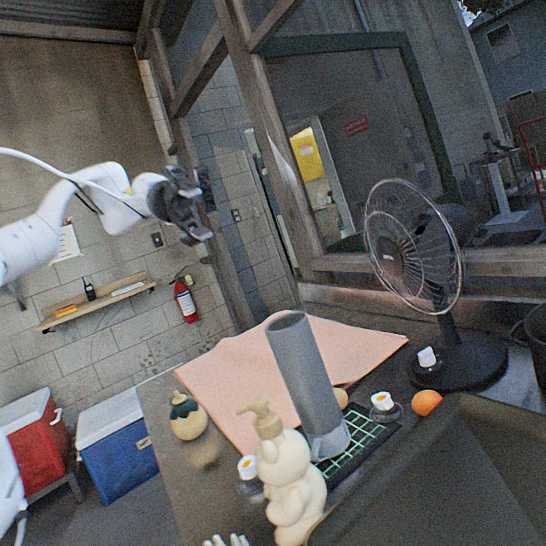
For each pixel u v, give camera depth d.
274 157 1.392
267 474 0.390
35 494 1.609
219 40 1.484
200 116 2.971
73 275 2.273
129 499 1.652
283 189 1.405
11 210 2.106
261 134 1.419
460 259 0.521
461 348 0.646
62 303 2.192
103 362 2.292
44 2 2.065
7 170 2.118
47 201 0.543
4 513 0.455
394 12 4.721
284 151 1.419
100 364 2.279
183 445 0.656
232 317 2.869
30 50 2.268
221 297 2.862
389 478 0.425
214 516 0.461
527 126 8.391
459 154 5.065
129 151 2.606
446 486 0.390
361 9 4.220
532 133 8.340
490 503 0.349
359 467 0.483
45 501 1.800
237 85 3.209
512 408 0.450
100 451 1.667
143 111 2.701
